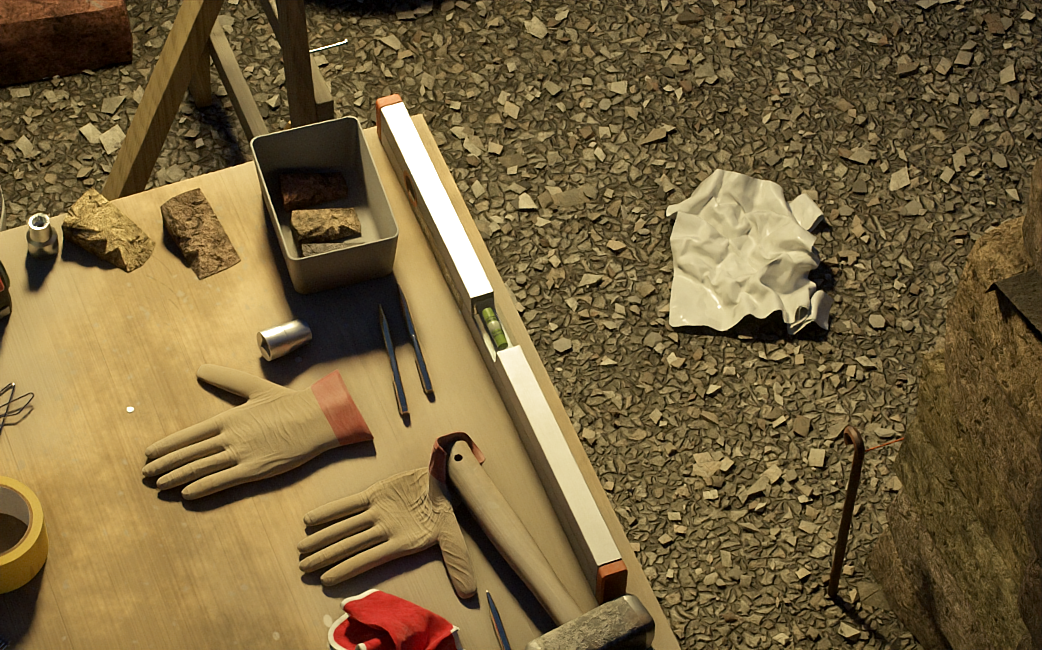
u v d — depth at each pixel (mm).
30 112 4087
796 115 4103
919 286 3940
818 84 4145
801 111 4107
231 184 3087
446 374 2956
